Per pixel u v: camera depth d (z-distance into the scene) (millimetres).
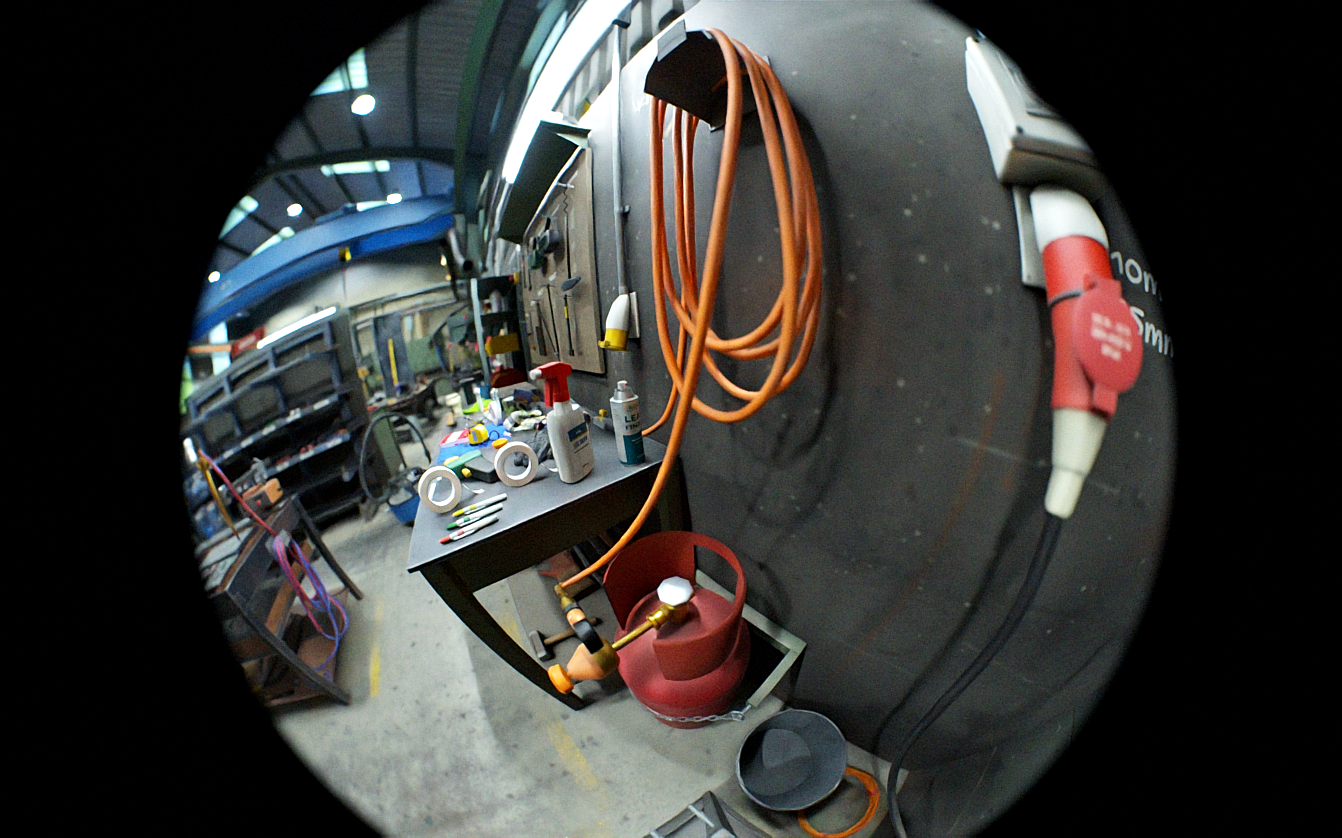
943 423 220
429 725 363
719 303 416
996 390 160
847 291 263
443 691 529
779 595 512
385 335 3041
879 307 241
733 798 324
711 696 360
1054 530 67
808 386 350
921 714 238
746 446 472
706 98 228
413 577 1048
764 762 425
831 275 269
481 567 447
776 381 273
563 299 858
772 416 412
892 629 308
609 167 489
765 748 472
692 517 678
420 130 1639
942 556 238
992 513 179
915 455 256
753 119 225
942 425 221
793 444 397
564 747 475
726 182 183
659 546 512
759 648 634
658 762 461
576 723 572
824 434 351
